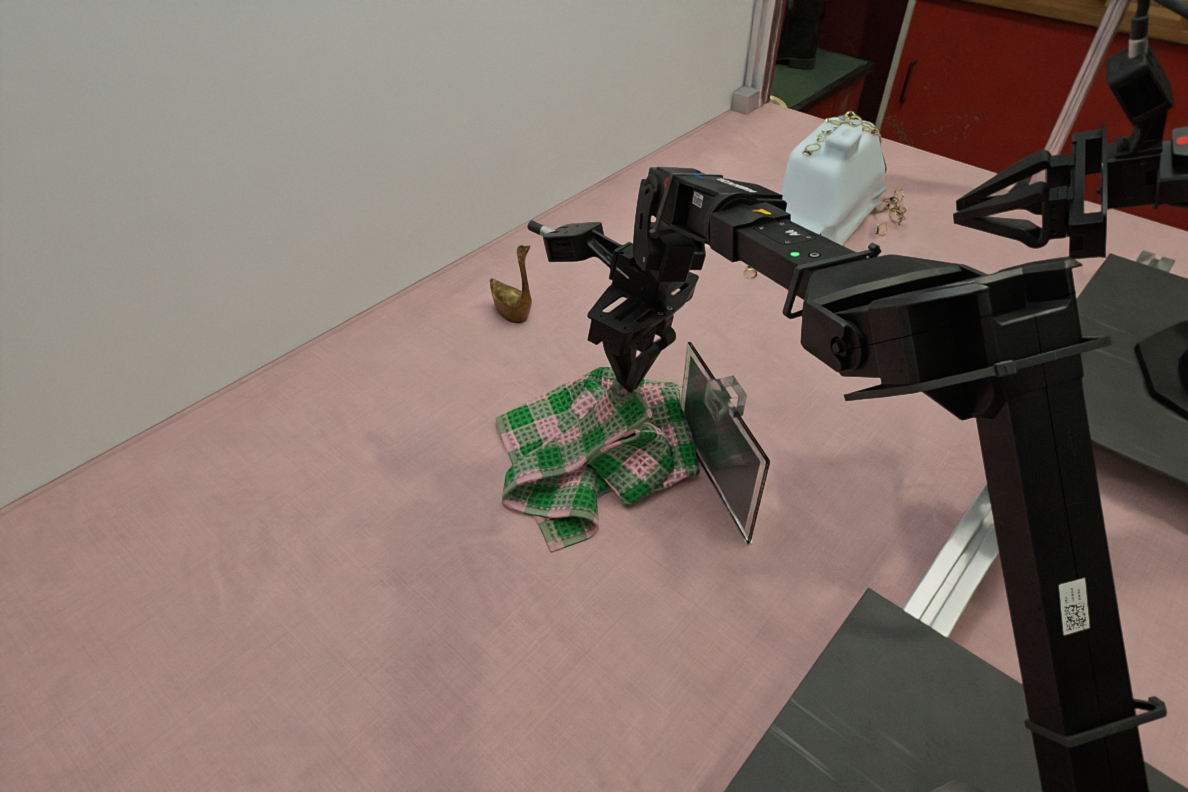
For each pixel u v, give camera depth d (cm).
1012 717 56.9
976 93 227.7
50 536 74.2
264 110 77.9
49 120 64.6
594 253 69.4
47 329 72.0
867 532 74.7
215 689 63.1
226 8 70.8
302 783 57.8
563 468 76.5
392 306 101.1
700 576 71.0
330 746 59.8
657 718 61.4
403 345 95.2
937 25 225.1
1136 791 35.3
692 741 60.1
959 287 32.0
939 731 56.2
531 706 62.0
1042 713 35.1
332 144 85.4
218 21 70.8
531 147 109.9
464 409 87.0
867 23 269.7
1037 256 109.9
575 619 67.7
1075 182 63.6
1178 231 114.7
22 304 69.5
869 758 54.7
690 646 65.9
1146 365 84.4
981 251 110.9
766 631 66.9
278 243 86.0
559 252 70.6
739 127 141.0
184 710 61.9
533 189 114.4
